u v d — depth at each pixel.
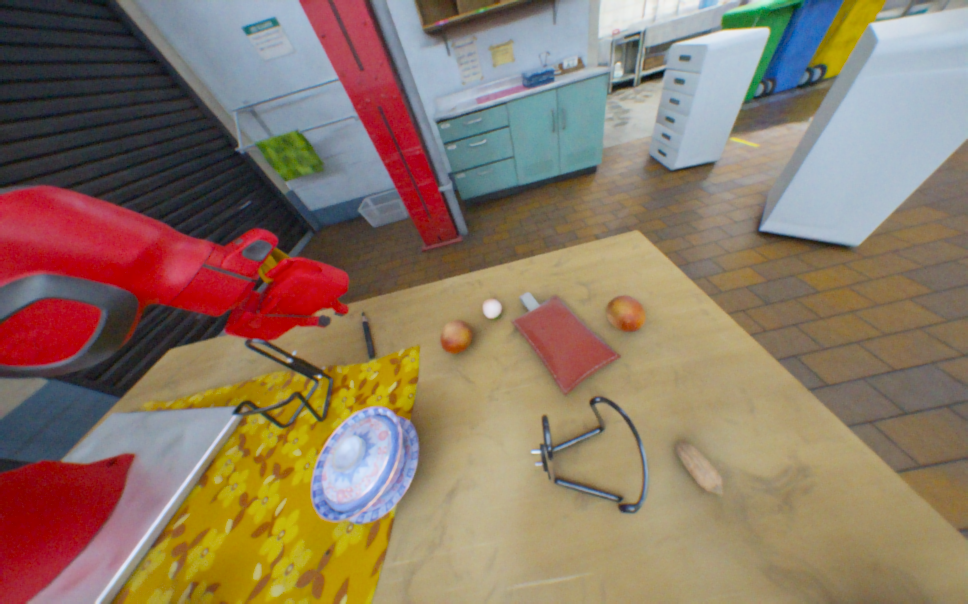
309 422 0.385
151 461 0.378
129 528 0.317
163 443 0.397
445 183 1.878
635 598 0.208
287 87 2.202
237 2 1.848
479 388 0.367
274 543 0.286
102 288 0.240
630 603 0.207
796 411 0.272
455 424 0.338
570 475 0.274
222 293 0.304
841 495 0.224
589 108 2.108
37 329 0.217
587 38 2.255
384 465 0.255
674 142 2.139
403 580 0.244
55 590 0.286
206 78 2.095
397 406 0.373
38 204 0.212
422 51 2.164
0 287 0.207
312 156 2.150
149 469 0.370
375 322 0.516
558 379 0.334
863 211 1.167
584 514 0.250
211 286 0.295
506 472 0.288
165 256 0.268
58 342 0.227
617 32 4.391
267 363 0.498
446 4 1.991
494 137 2.158
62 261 0.222
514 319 0.425
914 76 0.893
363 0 1.203
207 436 0.389
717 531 0.224
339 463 0.252
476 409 0.346
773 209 1.370
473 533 0.257
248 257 0.322
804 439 0.255
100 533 0.320
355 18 1.224
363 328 0.511
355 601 0.240
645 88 4.645
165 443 0.396
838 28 2.713
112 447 0.412
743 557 0.211
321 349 0.494
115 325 0.250
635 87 4.873
